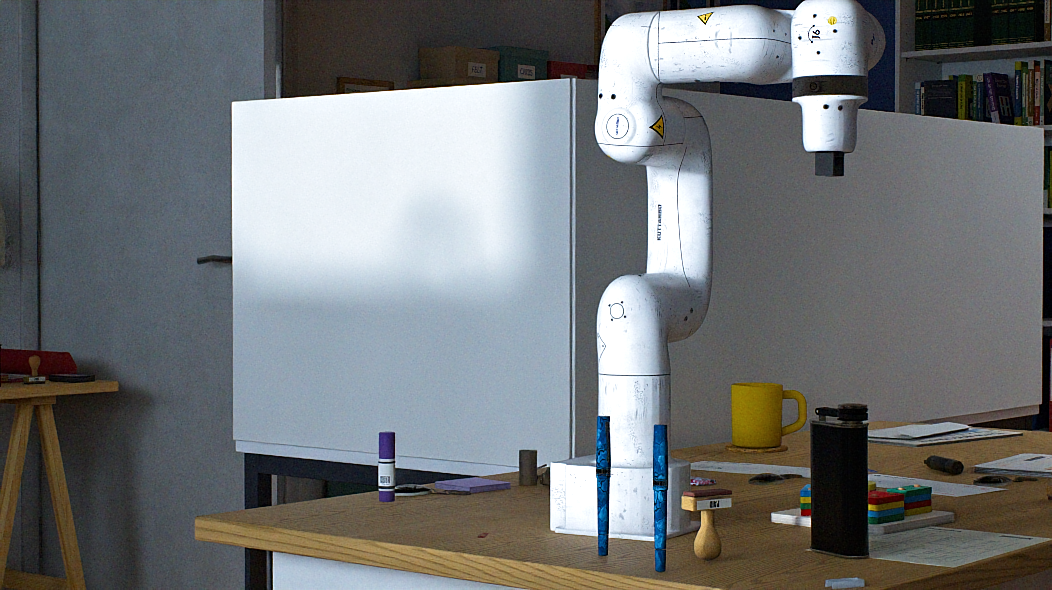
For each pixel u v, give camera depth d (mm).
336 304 3142
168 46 4858
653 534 2062
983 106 6743
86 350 5097
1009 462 2724
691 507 1903
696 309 2168
